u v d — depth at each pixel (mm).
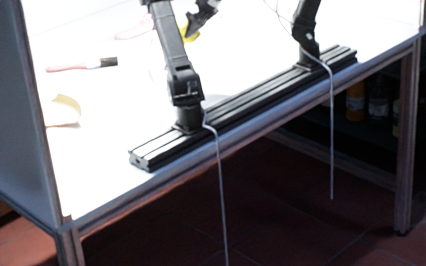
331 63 2177
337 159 2895
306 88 2131
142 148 1840
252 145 3457
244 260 2762
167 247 2859
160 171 1821
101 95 2196
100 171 1840
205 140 1911
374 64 2343
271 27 2545
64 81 2296
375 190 3081
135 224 2999
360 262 2704
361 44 2375
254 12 2674
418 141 3121
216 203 3084
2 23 1467
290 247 2807
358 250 2762
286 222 2940
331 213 2969
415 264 2671
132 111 2097
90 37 2584
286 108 2076
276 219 2962
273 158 3348
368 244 2789
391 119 3283
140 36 2559
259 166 3301
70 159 1899
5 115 1619
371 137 3166
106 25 2669
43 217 1676
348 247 2781
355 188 3104
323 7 2670
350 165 2857
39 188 1632
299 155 3354
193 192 3164
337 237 2837
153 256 2819
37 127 1540
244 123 1994
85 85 2261
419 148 3331
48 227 1735
